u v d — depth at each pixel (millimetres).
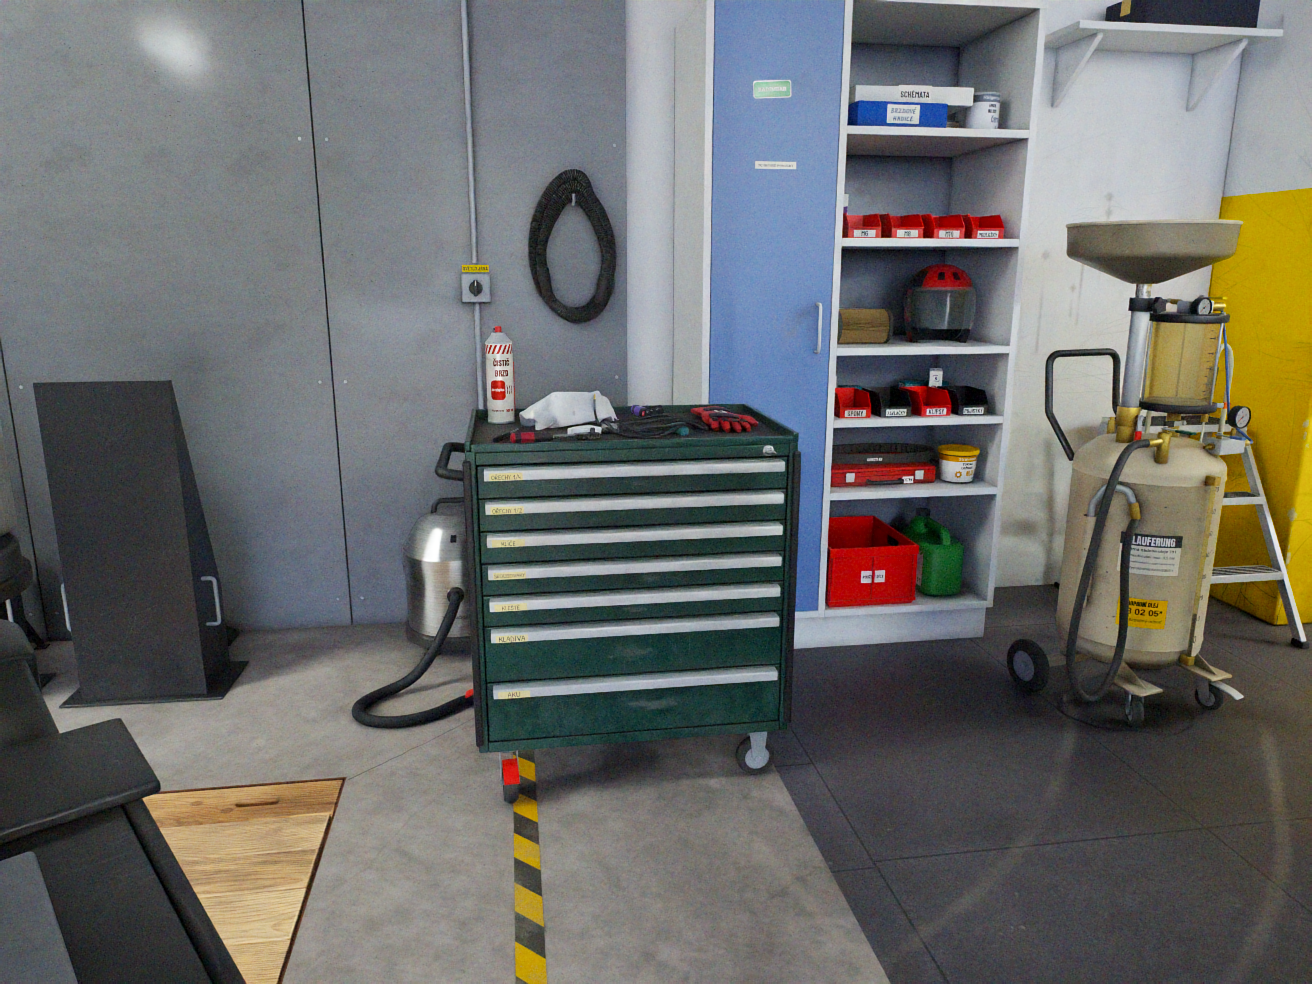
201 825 2073
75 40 2698
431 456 3135
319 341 2994
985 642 3086
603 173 3010
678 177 2992
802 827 2066
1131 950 1695
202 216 2857
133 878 310
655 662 2128
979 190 3018
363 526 3154
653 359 3206
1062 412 3493
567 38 2900
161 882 310
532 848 1988
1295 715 2586
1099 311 3421
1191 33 2968
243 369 2978
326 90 2829
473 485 1968
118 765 369
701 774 2281
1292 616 3072
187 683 2672
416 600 2907
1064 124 3239
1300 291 3068
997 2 2621
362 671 2859
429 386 3081
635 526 2047
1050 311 3392
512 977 1628
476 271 3018
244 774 2278
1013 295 2837
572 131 2966
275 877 1895
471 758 2354
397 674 2838
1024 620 3279
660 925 1758
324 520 3129
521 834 2037
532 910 1796
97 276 2850
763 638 2156
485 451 1956
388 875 1901
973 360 3096
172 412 2495
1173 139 3313
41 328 2859
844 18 2569
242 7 2744
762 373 2765
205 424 2999
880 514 3462
